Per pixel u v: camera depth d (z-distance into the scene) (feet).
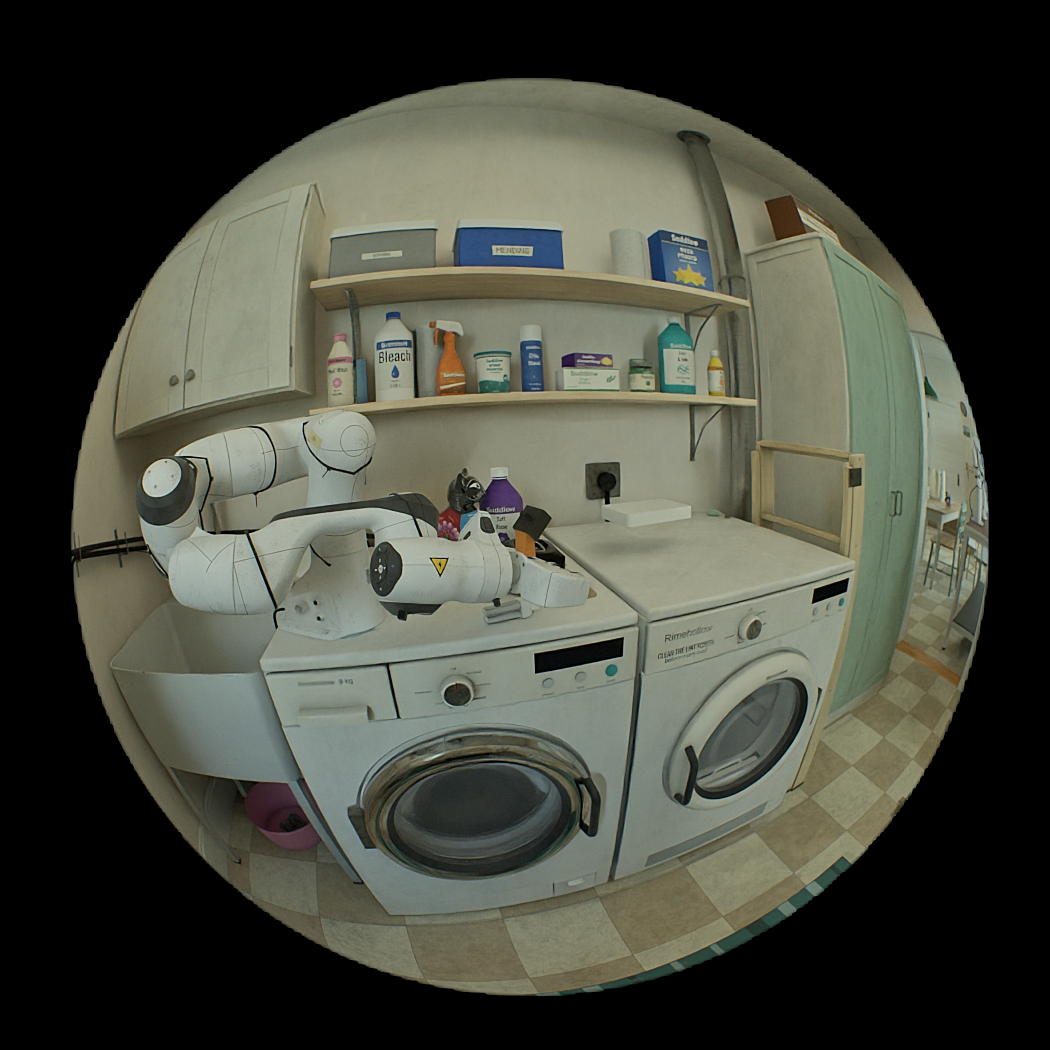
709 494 5.581
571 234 4.338
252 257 2.741
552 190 4.126
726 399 4.342
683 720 3.018
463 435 4.624
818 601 3.130
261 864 3.161
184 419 3.379
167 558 1.532
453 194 3.879
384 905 2.866
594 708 2.758
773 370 5.040
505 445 4.764
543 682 2.572
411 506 2.084
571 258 4.419
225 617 3.893
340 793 2.447
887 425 4.202
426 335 3.910
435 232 3.344
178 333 2.675
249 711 2.597
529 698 2.586
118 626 2.672
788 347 4.658
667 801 3.259
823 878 2.425
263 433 2.001
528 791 3.749
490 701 2.524
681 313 4.904
